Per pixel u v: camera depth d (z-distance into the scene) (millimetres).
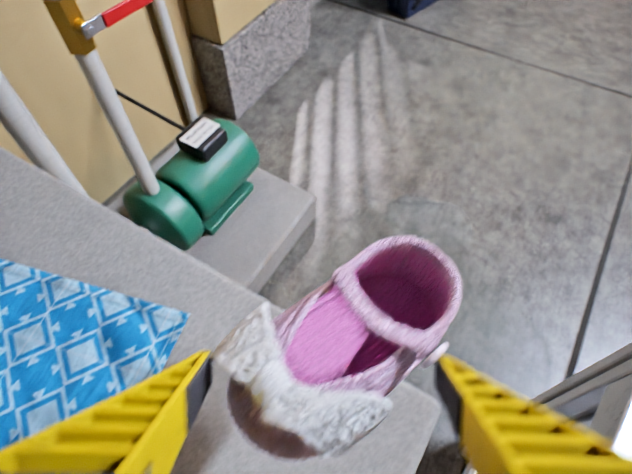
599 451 113
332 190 1088
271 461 258
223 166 852
